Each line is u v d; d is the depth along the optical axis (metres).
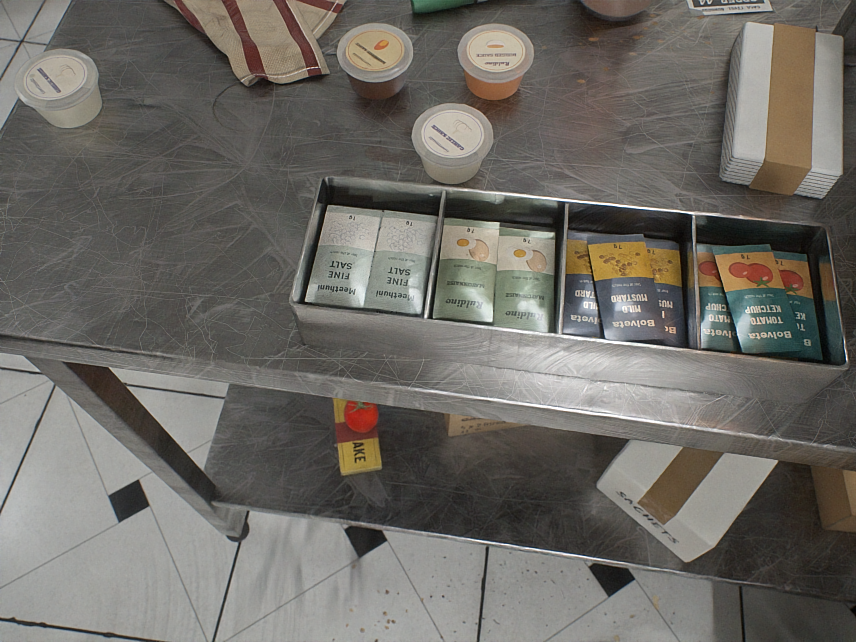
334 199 0.579
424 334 0.513
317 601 1.317
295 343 0.555
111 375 0.781
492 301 0.529
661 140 0.650
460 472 1.173
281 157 0.640
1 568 1.345
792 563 1.110
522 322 0.520
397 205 0.575
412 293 0.531
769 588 1.099
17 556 1.354
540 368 0.536
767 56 0.649
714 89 0.679
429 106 0.669
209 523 1.381
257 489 1.159
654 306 0.518
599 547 1.119
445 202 0.560
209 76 0.685
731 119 0.630
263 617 1.305
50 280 0.580
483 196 0.552
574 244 0.552
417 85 0.681
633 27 0.717
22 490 1.411
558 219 0.565
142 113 0.663
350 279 0.534
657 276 0.535
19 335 0.559
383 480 1.166
